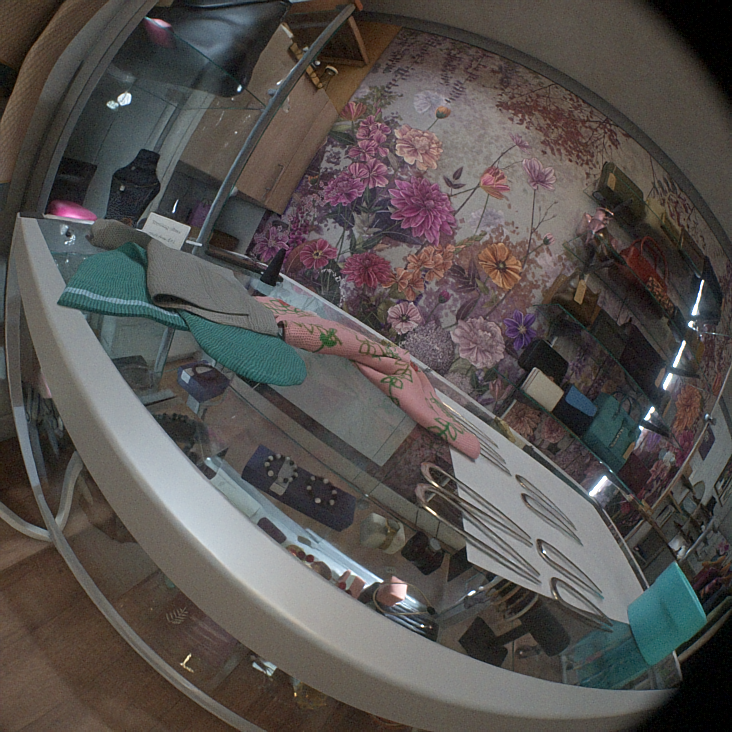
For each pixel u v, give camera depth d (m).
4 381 0.562
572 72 0.475
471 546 0.107
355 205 1.263
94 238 0.199
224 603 0.061
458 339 1.186
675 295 0.579
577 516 0.208
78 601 0.400
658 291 0.507
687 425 0.571
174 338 1.482
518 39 0.522
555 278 0.941
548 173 0.835
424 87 0.966
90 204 0.577
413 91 0.996
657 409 0.587
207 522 0.069
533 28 0.379
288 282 0.561
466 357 1.182
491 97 0.836
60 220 0.228
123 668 0.308
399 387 0.227
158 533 0.069
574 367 0.957
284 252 0.405
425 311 1.227
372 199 1.225
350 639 0.052
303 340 0.225
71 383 0.086
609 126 0.544
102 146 0.488
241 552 0.066
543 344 0.897
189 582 0.068
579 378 0.950
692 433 0.540
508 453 0.281
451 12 0.589
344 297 1.369
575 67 0.426
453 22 0.663
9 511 0.389
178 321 0.161
